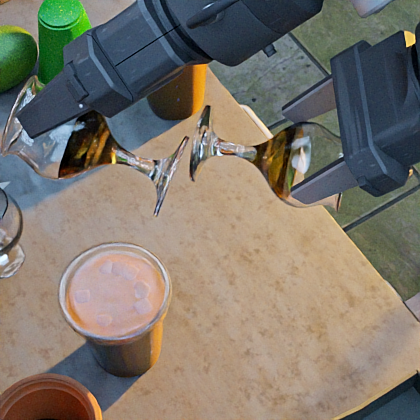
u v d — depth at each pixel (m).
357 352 0.993
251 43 0.639
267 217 1.078
